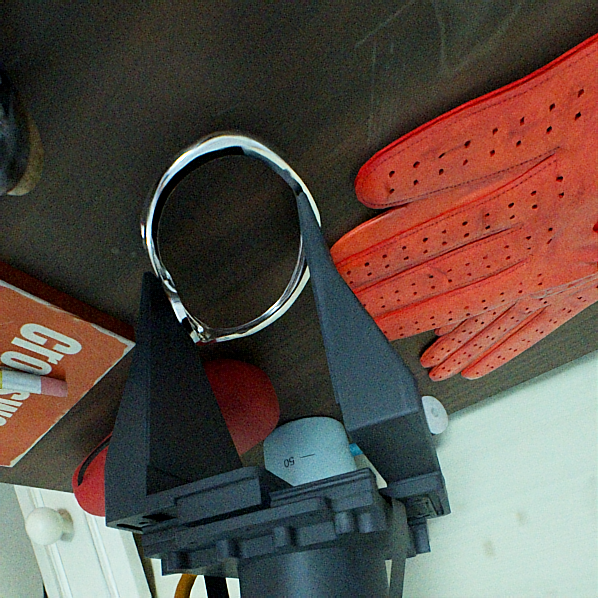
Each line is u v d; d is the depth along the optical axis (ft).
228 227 0.469
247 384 0.644
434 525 1.205
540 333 0.794
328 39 0.340
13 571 2.061
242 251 0.502
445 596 1.177
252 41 0.331
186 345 0.519
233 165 0.410
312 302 0.610
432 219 0.503
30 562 2.140
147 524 0.465
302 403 0.882
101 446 0.690
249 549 0.432
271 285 0.562
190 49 0.327
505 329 0.759
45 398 0.629
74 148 0.369
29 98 0.334
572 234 0.532
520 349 0.837
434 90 0.390
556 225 0.518
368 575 0.458
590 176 0.459
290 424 0.934
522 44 0.374
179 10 0.307
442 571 1.185
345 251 0.522
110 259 0.473
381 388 0.350
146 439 0.436
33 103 0.337
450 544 1.179
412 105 0.397
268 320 0.548
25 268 0.461
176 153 0.357
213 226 0.464
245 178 0.424
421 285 0.598
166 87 0.345
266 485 0.399
